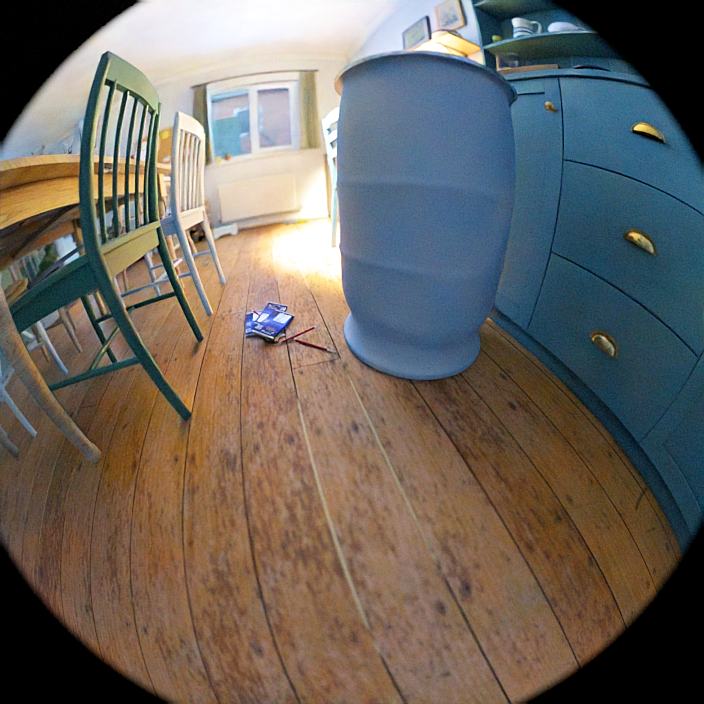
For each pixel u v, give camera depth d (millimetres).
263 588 246
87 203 203
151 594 173
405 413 548
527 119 375
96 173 377
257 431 515
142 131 300
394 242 454
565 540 233
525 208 549
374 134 347
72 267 238
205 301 927
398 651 152
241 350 759
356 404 577
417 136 315
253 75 1642
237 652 132
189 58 980
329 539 329
